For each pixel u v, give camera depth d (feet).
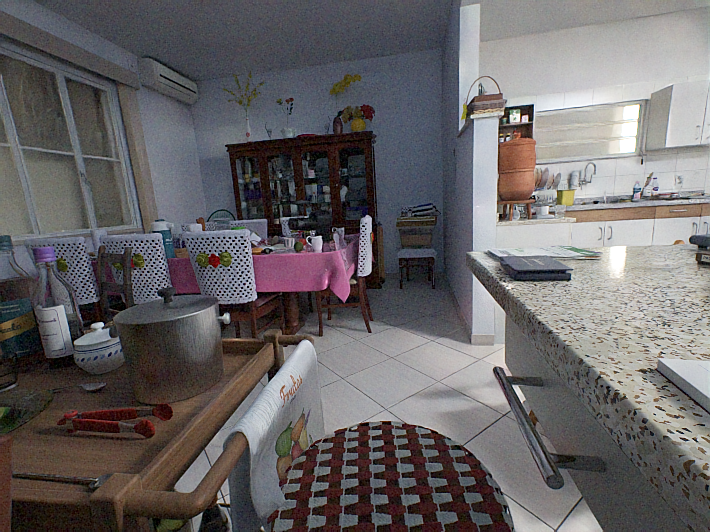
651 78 12.493
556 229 7.425
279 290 7.457
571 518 3.785
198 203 15.777
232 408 1.822
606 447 0.775
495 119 7.141
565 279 1.320
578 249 1.849
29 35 8.683
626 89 12.668
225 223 15.662
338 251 7.095
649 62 12.413
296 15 10.468
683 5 11.678
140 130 12.042
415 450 1.784
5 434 1.097
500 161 7.669
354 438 1.936
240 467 1.526
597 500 0.825
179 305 1.944
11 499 1.103
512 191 7.557
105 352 2.257
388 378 6.875
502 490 4.167
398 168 14.508
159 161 13.441
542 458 0.800
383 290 13.577
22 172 8.824
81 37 10.504
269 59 13.414
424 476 1.616
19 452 1.584
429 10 10.670
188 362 1.882
